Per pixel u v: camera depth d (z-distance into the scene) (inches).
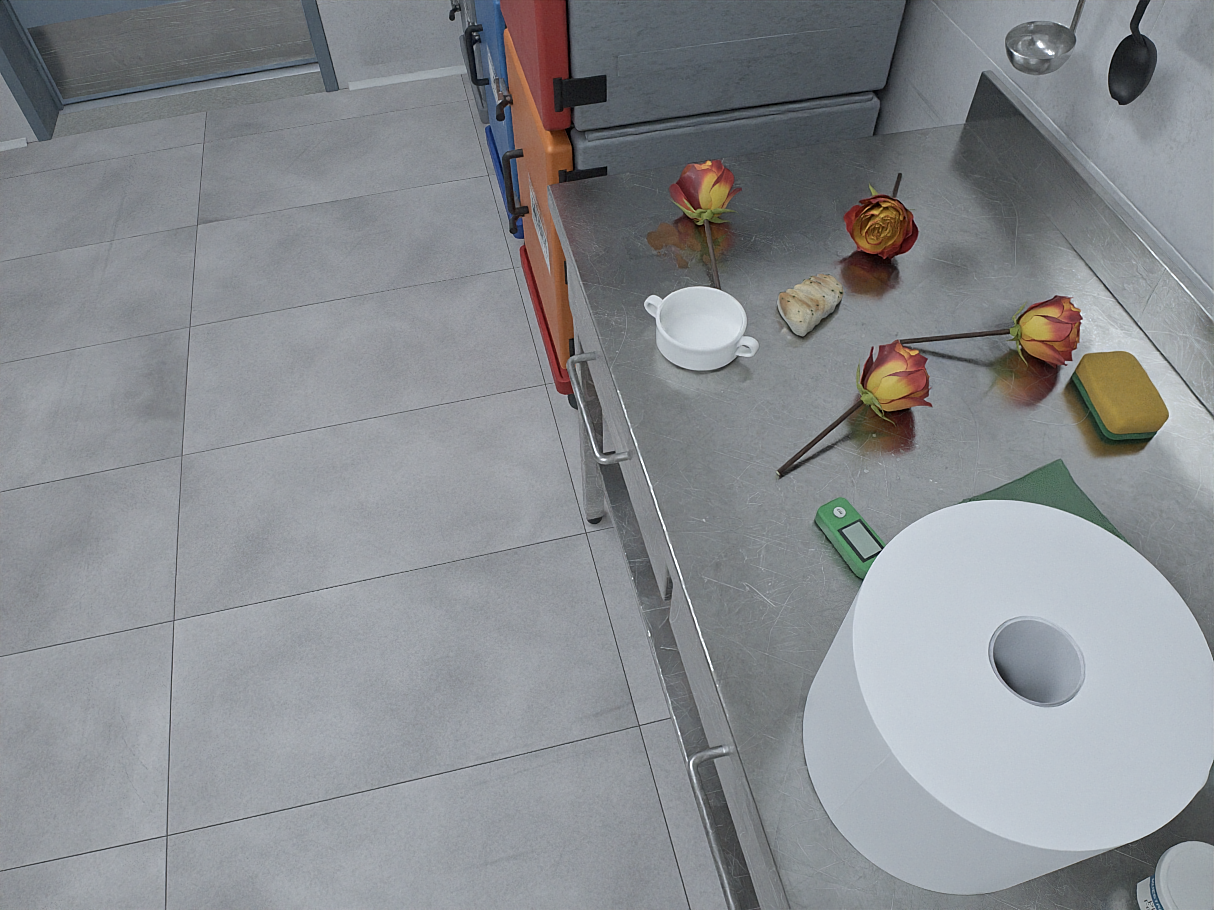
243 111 116.63
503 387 86.24
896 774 22.39
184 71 119.29
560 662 69.04
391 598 72.53
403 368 87.90
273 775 63.80
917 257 46.13
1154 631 23.41
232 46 118.34
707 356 40.40
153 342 90.62
